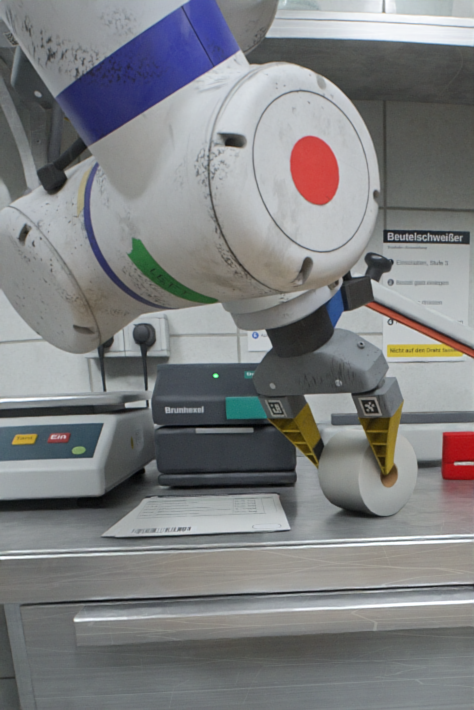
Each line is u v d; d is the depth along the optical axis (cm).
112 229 32.9
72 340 40.9
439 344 117.5
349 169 30.6
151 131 27.6
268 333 55.1
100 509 71.1
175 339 112.8
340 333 55.9
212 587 56.7
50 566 54.7
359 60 87.4
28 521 65.5
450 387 120.1
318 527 61.4
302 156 28.5
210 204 27.5
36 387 112.4
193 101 27.1
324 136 29.1
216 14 27.0
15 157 101.2
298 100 27.7
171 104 26.9
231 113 26.0
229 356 114.6
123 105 26.7
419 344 117.1
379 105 105.5
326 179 29.7
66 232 35.7
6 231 36.2
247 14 46.8
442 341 99.5
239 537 57.8
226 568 56.4
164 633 54.5
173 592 56.5
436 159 109.0
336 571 57.5
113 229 32.9
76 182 35.2
